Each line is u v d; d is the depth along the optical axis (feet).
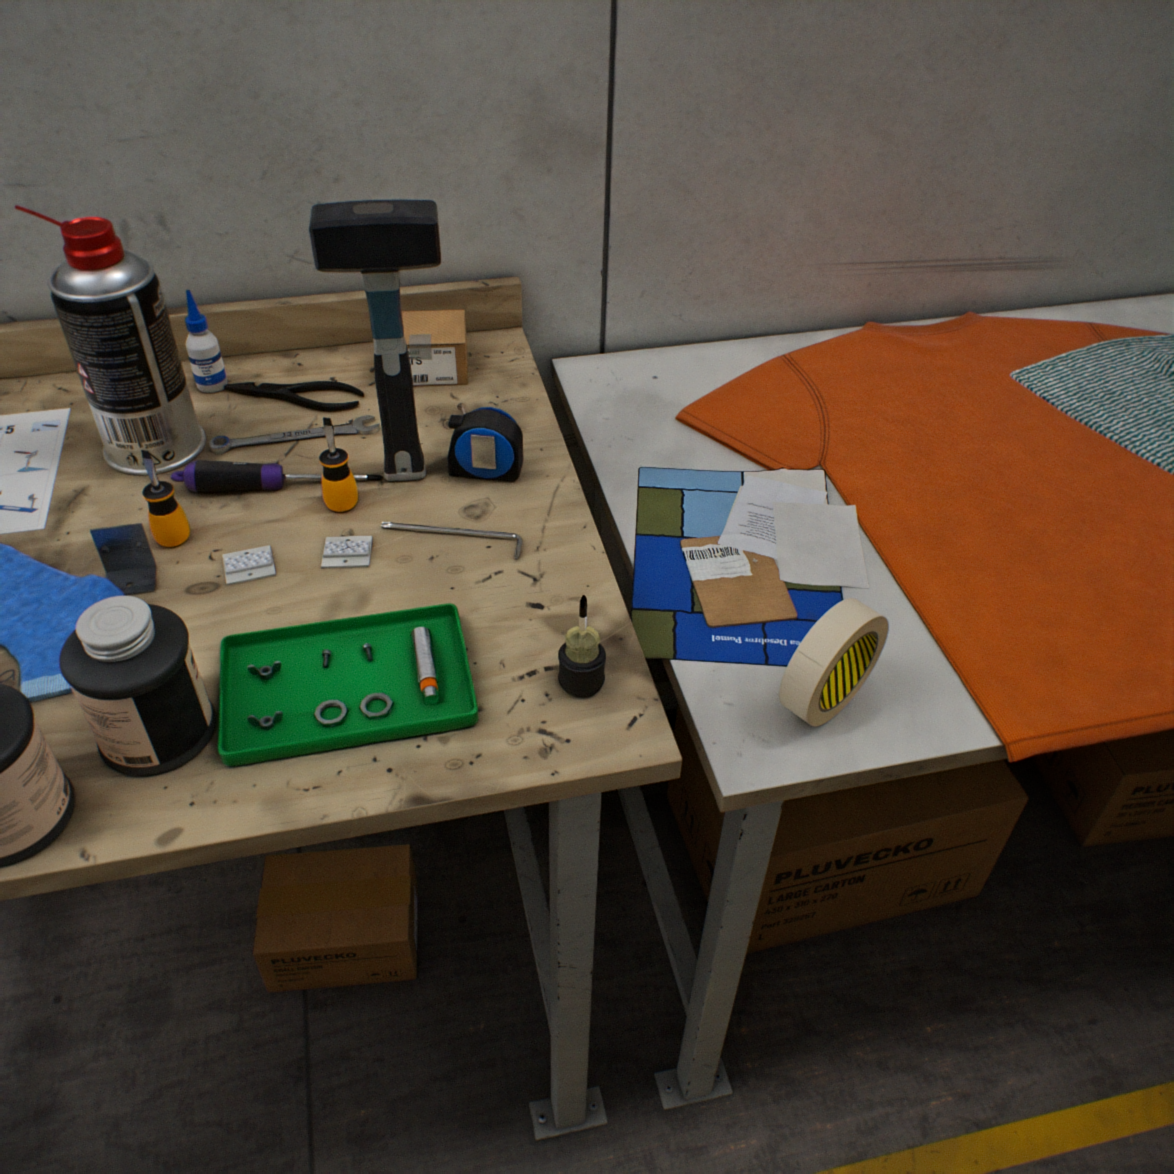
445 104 3.724
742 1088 4.856
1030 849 5.818
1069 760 5.878
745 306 4.564
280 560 3.242
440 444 3.698
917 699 3.135
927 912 5.527
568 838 3.137
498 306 4.211
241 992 5.147
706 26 3.746
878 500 3.804
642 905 5.527
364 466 3.597
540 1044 4.988
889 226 4.459
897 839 4.934
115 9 3.310
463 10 3.535
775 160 4.145
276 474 3.449
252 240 3.893
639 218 4.179
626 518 3.728
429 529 3.338
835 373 4.426
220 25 3.404
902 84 4.053
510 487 3.527
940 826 4.959
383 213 2.927
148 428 3.436
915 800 4.972
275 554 3.261
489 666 2.936
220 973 5.216
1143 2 4.051
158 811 2.570
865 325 4.731
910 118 4.154
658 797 6.027
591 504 5.122
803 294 4.590
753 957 5.326
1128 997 5.207
